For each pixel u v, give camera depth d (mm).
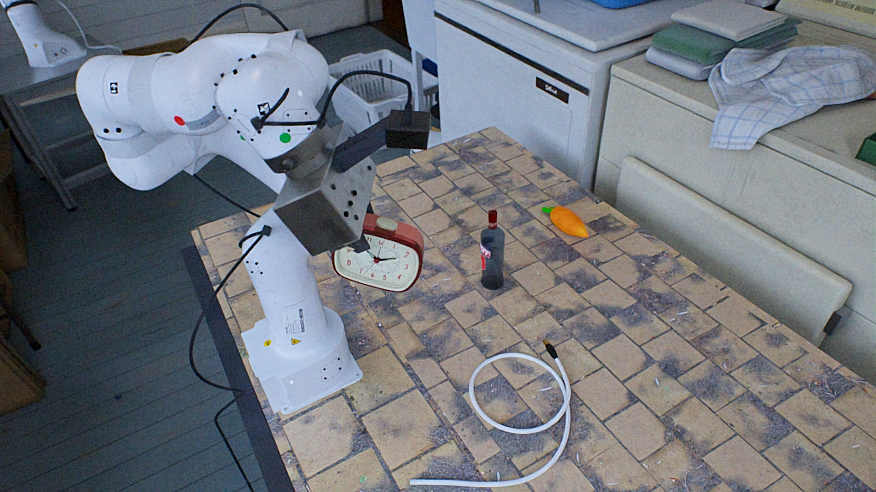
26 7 2247
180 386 1772
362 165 671
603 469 735
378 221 675
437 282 1019
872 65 1072
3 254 2189
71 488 1535
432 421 806
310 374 810
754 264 1031
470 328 931
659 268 1012
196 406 1712
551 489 719
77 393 1776
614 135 1272
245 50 610
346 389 857
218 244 1144
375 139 589
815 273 937
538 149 1500
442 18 1684
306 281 750
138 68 607
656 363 856
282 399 824
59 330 1989
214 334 962
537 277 1013
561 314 943
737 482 712
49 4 3267
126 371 1831
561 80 1319
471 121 1758
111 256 2286
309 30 3980
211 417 1679
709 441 756
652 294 965
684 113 1086
